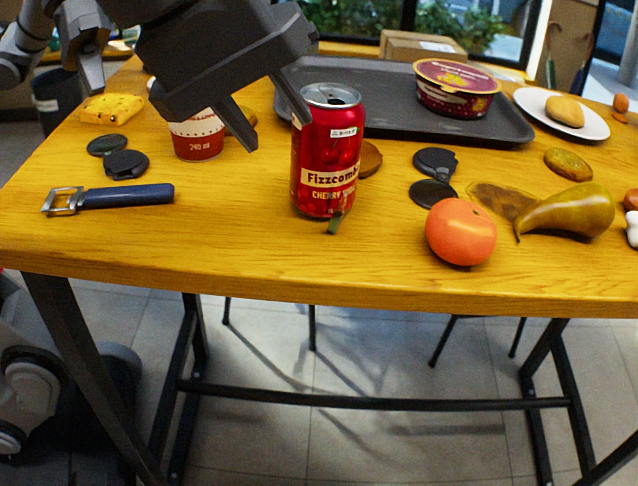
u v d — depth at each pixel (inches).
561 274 16.60
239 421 50.35
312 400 42.25
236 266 16.07
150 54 10.49
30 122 104.72
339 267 16.32
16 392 28.22
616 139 27.59
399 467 46.70
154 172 20.26
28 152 92.98
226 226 17.66
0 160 90.36
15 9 84.90
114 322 59.65
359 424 50.90
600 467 33.27
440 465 46.80
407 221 18.52
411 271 16.35
